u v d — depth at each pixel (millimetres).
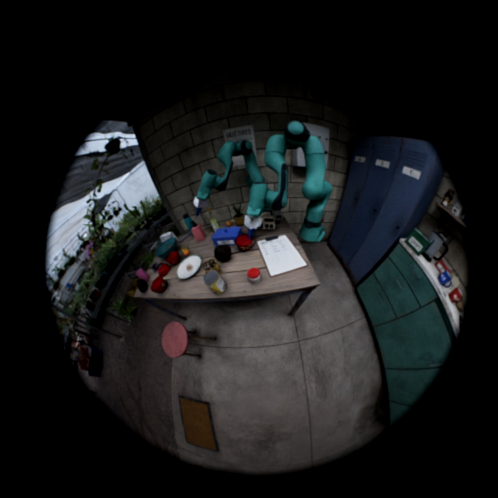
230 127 504
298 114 388
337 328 839
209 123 430
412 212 243
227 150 473
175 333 586
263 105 337
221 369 717
